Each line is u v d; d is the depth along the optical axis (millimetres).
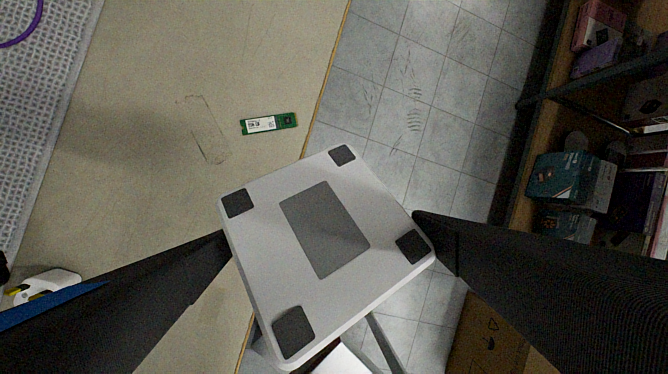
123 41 269
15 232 252
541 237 55
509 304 51
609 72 885
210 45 287
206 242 79
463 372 1124
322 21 312
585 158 923
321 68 314
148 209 278
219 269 84
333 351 363
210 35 287
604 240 1164
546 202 1071
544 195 1002
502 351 981
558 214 1023
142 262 61
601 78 906
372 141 1123
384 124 1132
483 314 1114
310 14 309
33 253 258
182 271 65
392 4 1125
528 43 1280
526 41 1277
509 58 1259
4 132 248
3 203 250
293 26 305
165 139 280
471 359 1104
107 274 54
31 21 250
